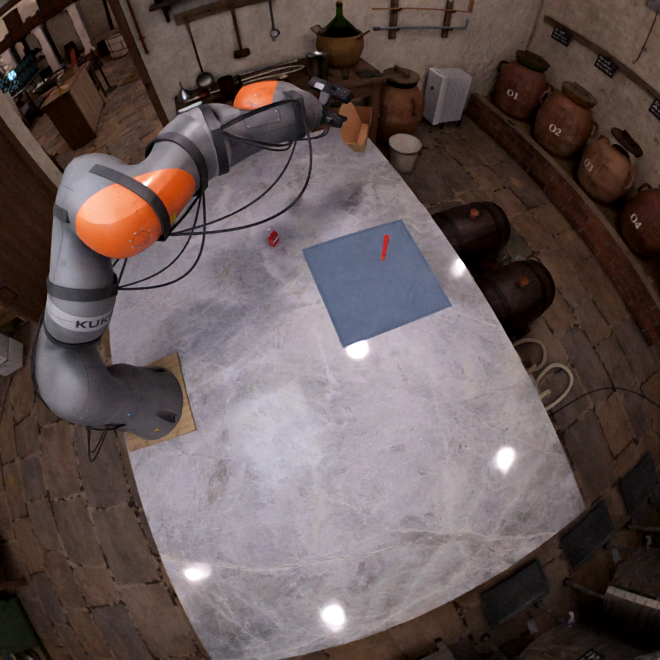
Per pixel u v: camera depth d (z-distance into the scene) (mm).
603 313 1927
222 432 859
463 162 2532
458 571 678
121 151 2857
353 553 719
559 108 1907
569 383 1726
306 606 655
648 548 848
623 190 1813
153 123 3035
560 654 605
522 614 1174
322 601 661
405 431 850
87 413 510
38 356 474
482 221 1473
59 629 1005
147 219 373
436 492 778
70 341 446
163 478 801
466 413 861
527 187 2422
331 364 932
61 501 1484
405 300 1005
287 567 705
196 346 963
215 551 719
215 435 855
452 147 2619
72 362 499
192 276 1065
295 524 756
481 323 968
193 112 425
